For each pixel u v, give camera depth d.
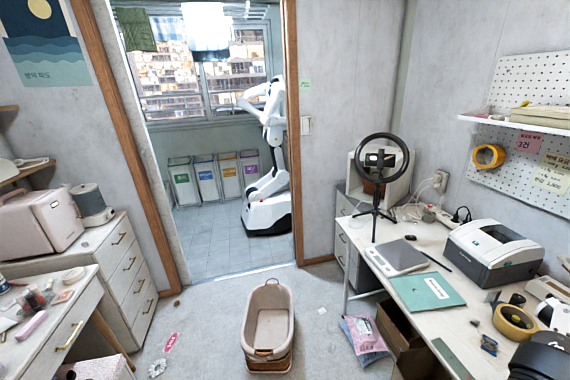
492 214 1.045
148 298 1.543
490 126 0.985
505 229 1.000
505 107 0.921
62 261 1.062
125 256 1.340
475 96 1.048
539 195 0.851
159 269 1.664
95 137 1.257
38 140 1.201
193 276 1.942
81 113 1.201
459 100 1.126
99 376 0.902
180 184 2.893
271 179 2.504
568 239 0.803
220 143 3.078
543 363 0.223
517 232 0.956
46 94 1.138
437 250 1.038
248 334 1.337
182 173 2.846
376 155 1.143
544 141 0.816
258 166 3.039
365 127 1.621
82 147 1.260
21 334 0.749
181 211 2.961
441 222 1.219
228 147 3.123
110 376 0.901
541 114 0.695
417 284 0.862
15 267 1.022
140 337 1.381
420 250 1.043
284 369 1.253
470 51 1.043
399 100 1.537
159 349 1.415
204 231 2.531
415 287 0.851
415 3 1.304
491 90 0.962
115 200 1.408
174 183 2.869
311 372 1.263
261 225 2.311
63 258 1.054
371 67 1.469
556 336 0.386
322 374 1.252
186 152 3.019
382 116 1.619
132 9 1.731
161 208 1.553
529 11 0.824
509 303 0.763
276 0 2.550
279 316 1.554
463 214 1.187
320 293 1.724
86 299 0.977
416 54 1.346
